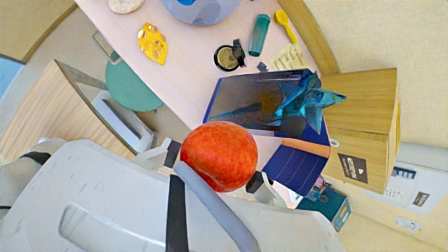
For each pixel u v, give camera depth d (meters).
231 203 0.082
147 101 0.519
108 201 0.050
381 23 0.206
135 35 0.235
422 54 0.160
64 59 0.705
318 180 1.087
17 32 0.344
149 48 0.241
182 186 0.077
